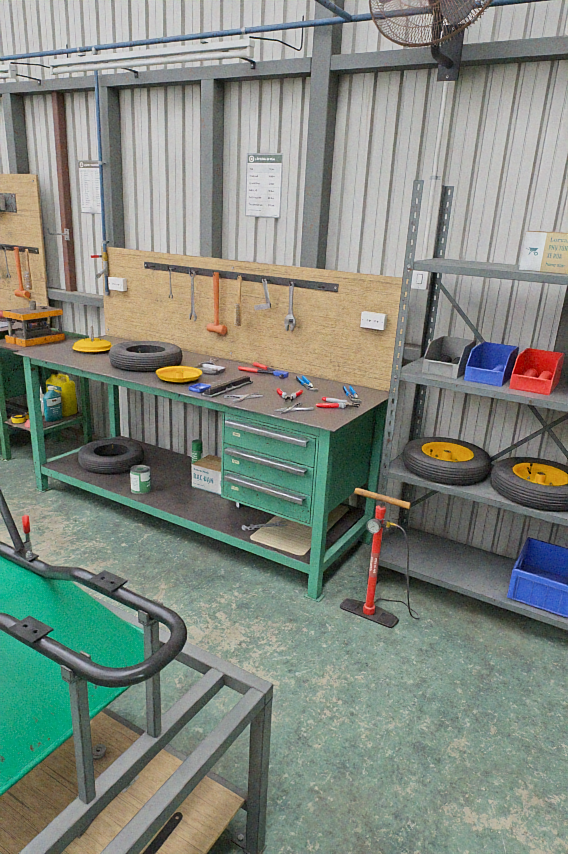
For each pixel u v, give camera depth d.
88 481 3.440
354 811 1.813
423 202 2.789
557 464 2.636
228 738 1.346
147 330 3.734
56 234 3.823
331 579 2.948
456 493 2.564
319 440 2.531
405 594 2.861
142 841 1.130
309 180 2.942
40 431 3.560
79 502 3.566
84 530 3.269
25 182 3.935
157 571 2.940
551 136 2.459
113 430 4.097
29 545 1.916
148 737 1.329
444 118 2.647
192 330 3.550
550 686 2.341
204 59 2.653
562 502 2.378
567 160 2.460
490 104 2.541
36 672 1.342
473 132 2.603
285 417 2.561
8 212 4.099
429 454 2.776
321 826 1.764
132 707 2.144
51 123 3.843
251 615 2.659
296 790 1.870
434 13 2.239
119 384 3.071
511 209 2.608
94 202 3.832
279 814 1.793
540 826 1.797
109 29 3.422
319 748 2.019
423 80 2.649
